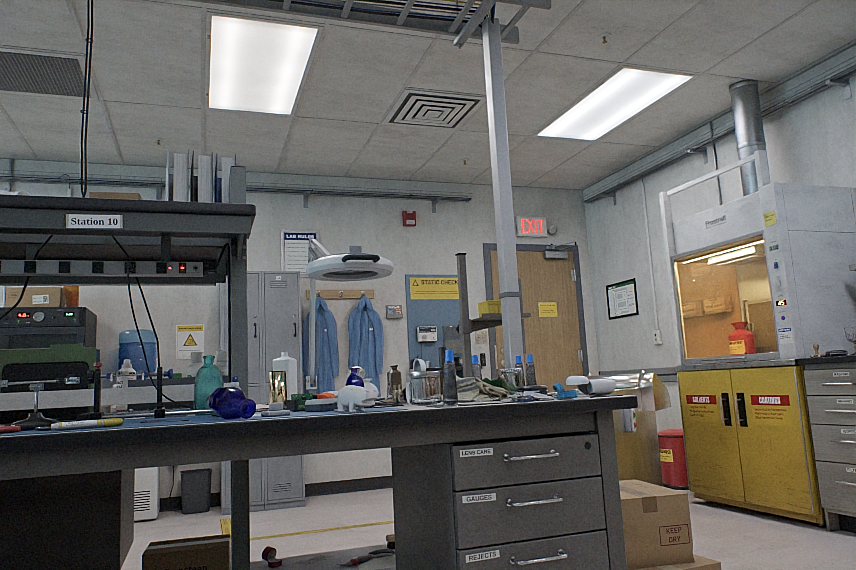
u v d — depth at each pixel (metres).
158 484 4.835
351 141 5.094
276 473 4.912
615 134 5.234
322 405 1.621
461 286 2.850
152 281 2.188
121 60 3.697
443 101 4.426
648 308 5.771
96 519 2.301
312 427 1.402
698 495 4.328
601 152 5.642
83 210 1.753
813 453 3.518
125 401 1.980
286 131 4.831
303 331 5.526
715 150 5.022
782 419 3.654
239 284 2.142
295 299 5.161
